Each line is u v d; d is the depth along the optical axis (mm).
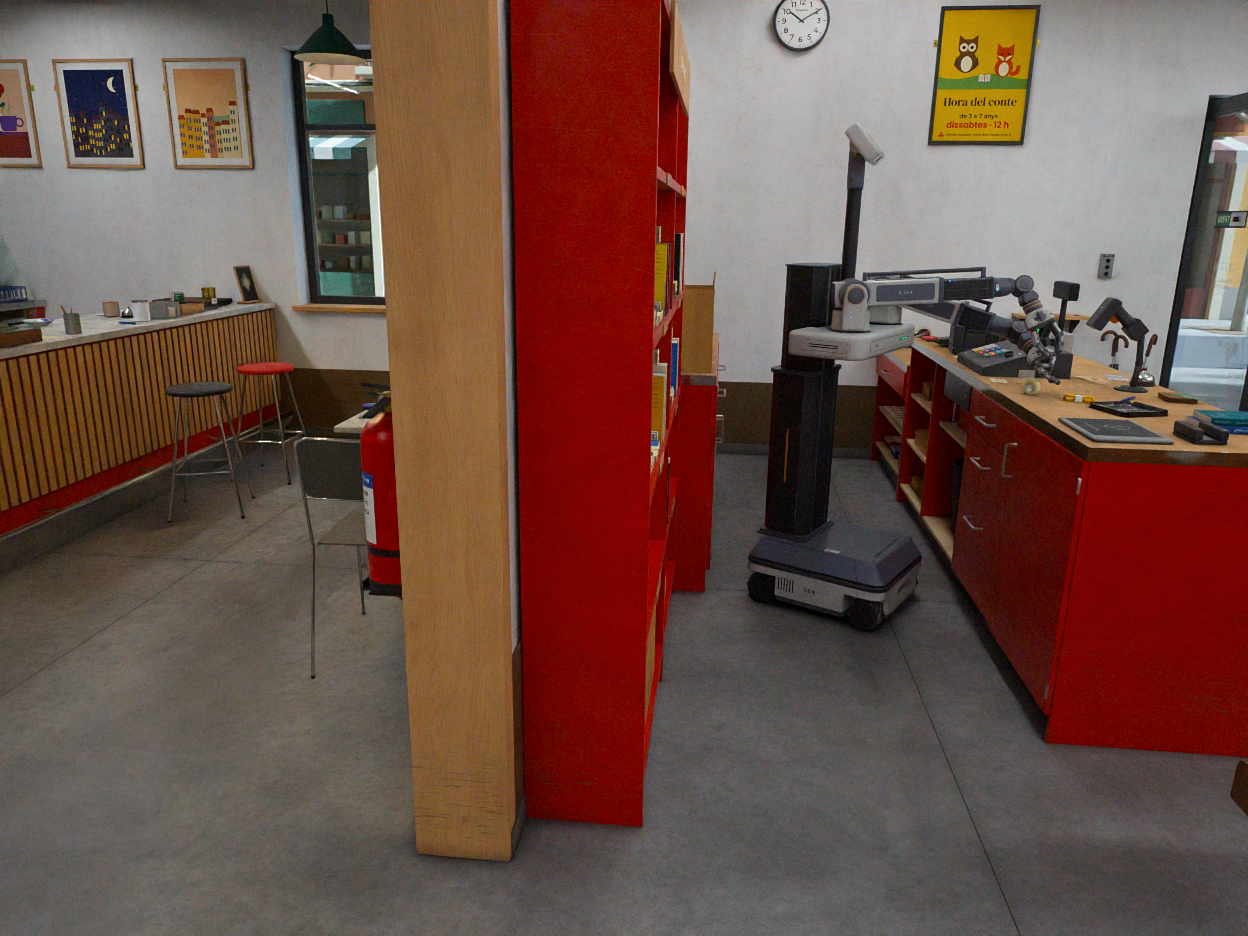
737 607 3532
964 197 5328
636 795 2218
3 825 2219
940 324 5535
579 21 1765
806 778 2447
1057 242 5335
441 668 1994
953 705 2830
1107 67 5063
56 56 5720
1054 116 5159
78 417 4182
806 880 2067
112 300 6113
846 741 2625
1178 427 2511
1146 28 4991
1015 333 3180
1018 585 2868
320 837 2190
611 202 1850
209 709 2754
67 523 4154
